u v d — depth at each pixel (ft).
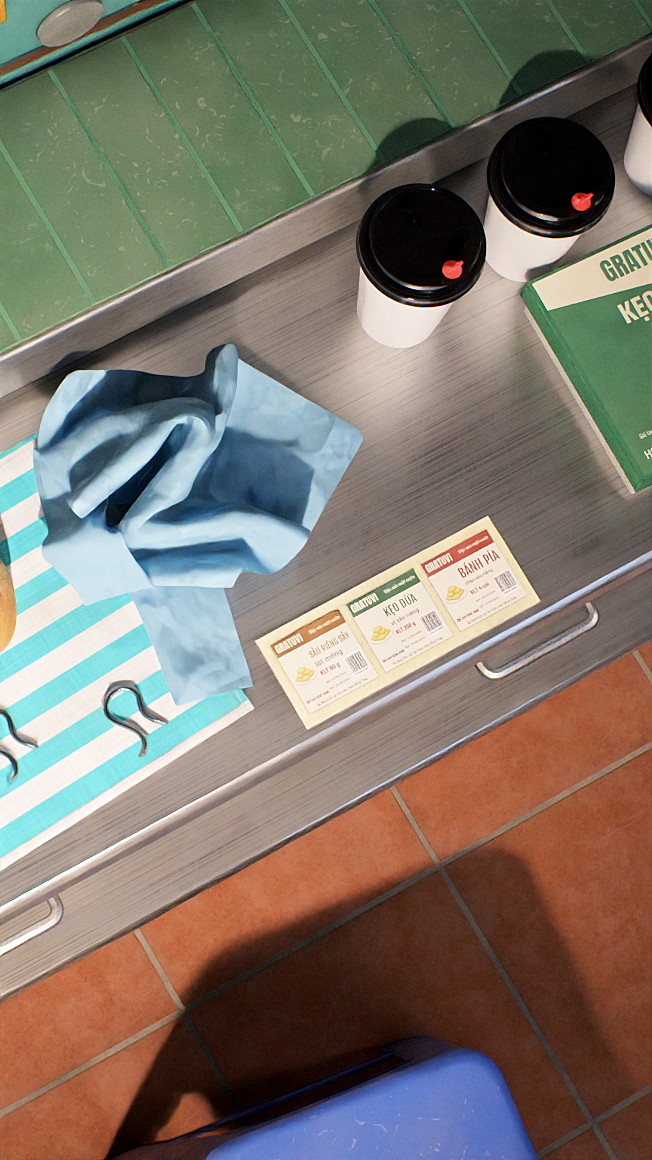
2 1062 8.806
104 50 6.560
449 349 6.794
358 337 6.774
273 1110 8.863
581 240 6.924
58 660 6.435
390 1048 8.705
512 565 6.640
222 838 8.347
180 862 8.310
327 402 6.714
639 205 6.973
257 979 8.983
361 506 6.645
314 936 9.047
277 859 9.108
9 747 6.360
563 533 6.687
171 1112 8.823
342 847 9.146
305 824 8.390
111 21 6.499
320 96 6.591
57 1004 8.881
